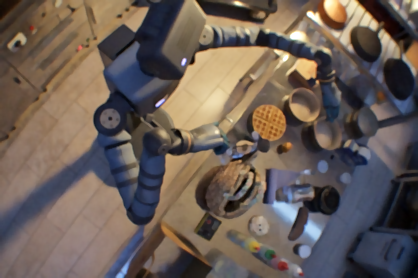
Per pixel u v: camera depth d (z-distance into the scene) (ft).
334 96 2.711
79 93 6.320
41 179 5.807
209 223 3.679
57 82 6.211
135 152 5.764
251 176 2.853
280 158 4.159
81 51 6.466
